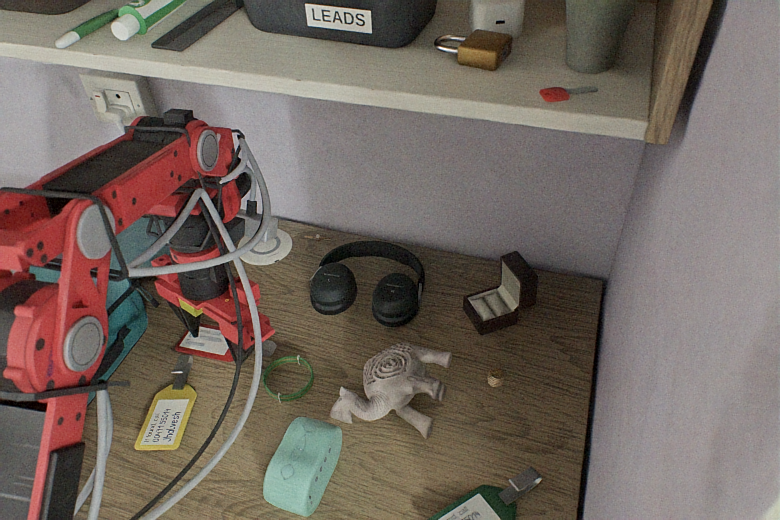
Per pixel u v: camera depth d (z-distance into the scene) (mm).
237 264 643
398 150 936
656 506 353
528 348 858
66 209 451
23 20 728
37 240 421
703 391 302
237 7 661
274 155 1024
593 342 861
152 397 825
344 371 842
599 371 817
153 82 1007
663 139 507
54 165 1229
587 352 848
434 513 692
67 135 1159
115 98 1010
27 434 460
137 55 644
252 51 640
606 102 532
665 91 482
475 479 720
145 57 640
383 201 1011
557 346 858
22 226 483
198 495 721
